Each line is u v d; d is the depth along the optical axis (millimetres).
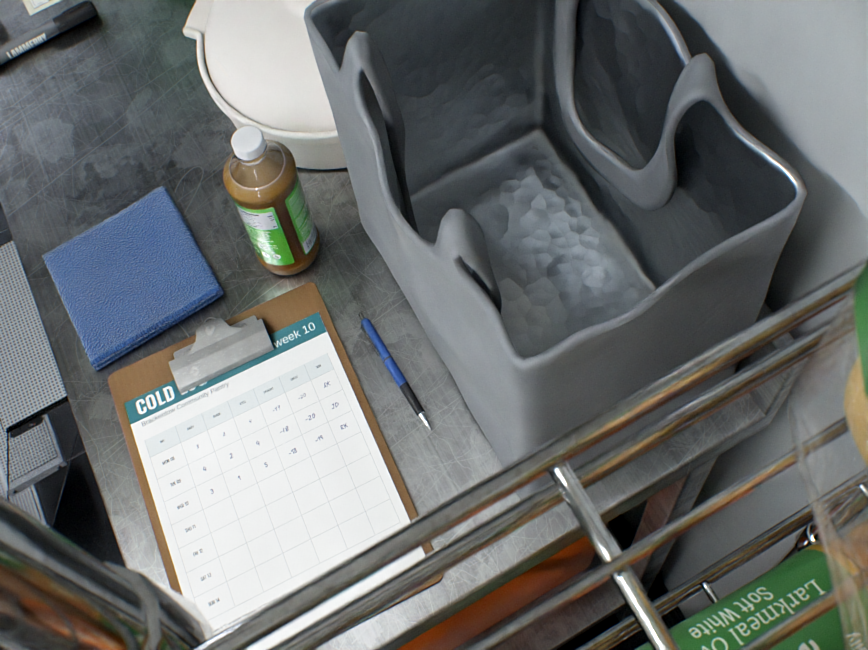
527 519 231
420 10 791
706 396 240
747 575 1194
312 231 941
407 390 887
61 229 1014
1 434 1561
